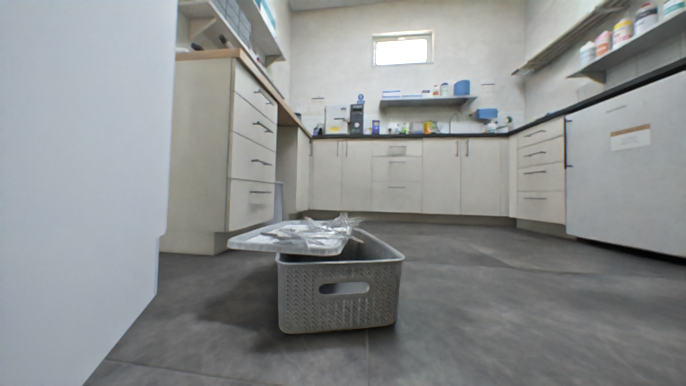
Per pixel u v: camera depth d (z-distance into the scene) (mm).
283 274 386
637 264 874
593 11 1540
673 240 877
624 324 448
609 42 1515
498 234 1503
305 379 297
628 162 1030
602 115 1146
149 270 479
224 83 868
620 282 677
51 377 231
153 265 501
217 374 301
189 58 894
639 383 304
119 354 333
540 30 2250
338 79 2746
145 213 448
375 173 2060
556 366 331
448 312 477
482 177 1930
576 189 1275
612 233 1089
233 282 606
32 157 201
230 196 850
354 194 2080
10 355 188
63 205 238
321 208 2119
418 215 2055
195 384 285
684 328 439
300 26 2840
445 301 527
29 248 201
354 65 2724
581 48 1681
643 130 977
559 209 1396
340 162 2109
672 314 492
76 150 254
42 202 212
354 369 316
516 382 300
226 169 854
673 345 386
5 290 182
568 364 336
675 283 680
